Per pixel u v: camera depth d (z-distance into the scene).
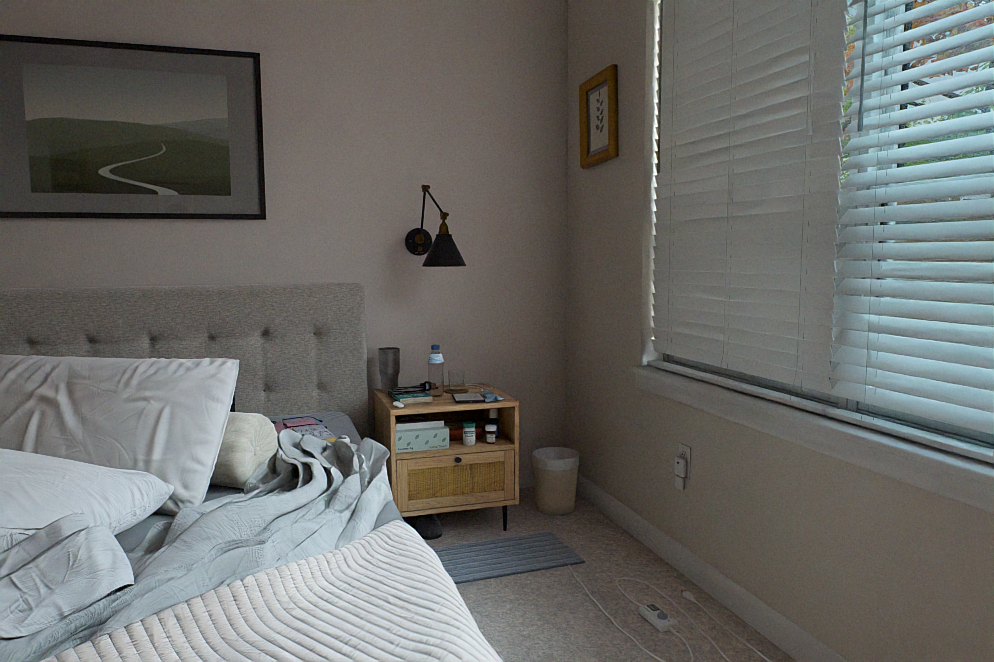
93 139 2.696
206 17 2.787
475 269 3.215
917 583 1.575
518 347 3.315
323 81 2.940
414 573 1.379
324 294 2.902
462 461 2.730
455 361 3.231
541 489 3.027
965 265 1.498
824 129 1.840
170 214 2.791
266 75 2.873
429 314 3.173
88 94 2.676
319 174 2.973
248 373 2.849
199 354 2.794
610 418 2.974
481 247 3.213
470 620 1.234
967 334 1.487
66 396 1.883
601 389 3.044
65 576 1.252
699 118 2.364
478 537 2.791
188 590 1.234
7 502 1.439
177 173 2.794
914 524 1.577
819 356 1.899
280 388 2.902
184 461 1.771
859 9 1.783
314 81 2.930
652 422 2.647
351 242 3.040
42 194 2.663
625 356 2.828
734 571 2.206
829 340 1.861
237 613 1.190
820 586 1.858
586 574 2.464
